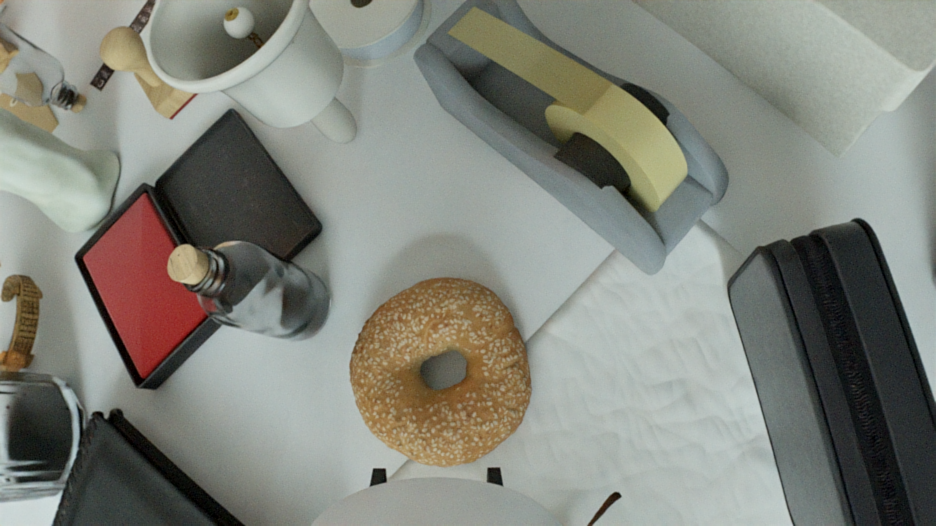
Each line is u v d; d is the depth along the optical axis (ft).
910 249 0.845
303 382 1.025
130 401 1.101
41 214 1.279
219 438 1.038
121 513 0.926
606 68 1.031
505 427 0.866
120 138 1.266
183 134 1.220
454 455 0.864
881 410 0.586
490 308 0.909
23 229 1.285
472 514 0.443
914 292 0.830
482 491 0.480
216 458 1.031
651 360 0.904
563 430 0.910
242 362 1.061
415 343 0.916
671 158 0.774
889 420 0.577
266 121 0.871
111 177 1.210
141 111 1.269
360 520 0.443
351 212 1.078
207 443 1.042
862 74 0.694
